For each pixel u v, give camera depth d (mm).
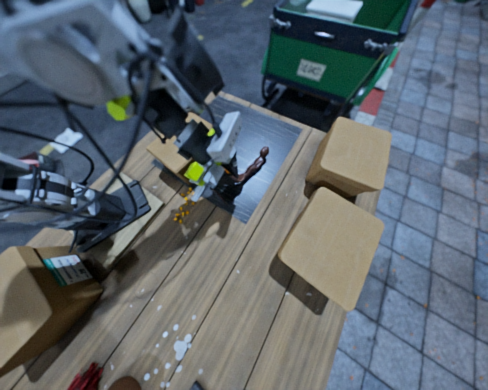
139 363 248
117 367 247
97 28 86
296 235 237
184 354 257
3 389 242
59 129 1562
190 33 118
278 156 403
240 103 496
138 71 109
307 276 213
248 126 451
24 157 1285
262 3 2652
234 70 1867
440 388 735
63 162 1385
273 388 231
